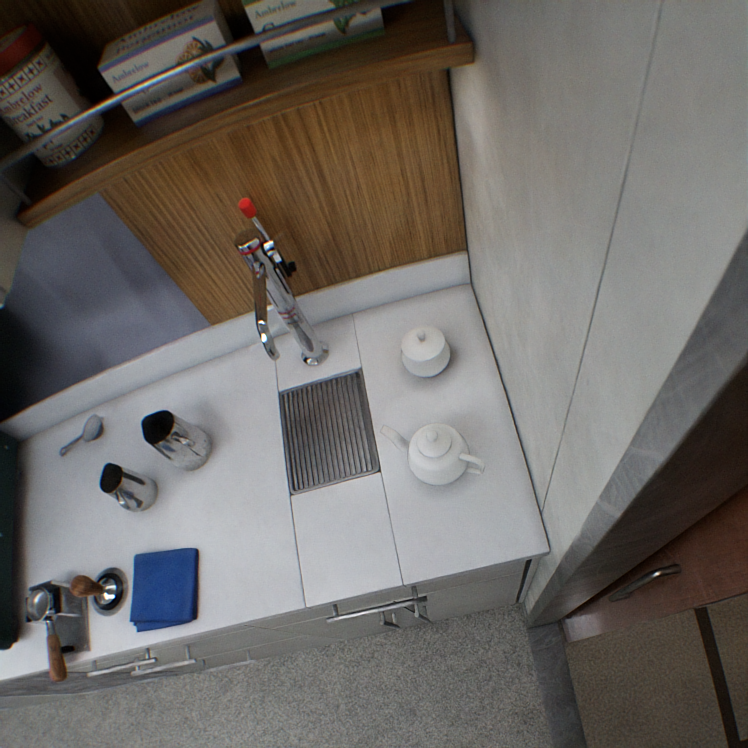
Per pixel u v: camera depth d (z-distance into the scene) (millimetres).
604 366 318
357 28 330
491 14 268
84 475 902
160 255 640
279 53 337
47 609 772
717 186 139
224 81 344
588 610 1148
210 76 335
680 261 182
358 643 1710
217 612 809
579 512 510
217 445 868
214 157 513
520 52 251
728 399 189
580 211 267
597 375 338
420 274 819
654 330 229
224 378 895
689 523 440
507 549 768
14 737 1826
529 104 276
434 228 727
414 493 803
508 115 328
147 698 1773
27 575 881
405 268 798
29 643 853
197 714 1737
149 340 811
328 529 810
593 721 1572
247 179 560
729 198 136
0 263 348
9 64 254
